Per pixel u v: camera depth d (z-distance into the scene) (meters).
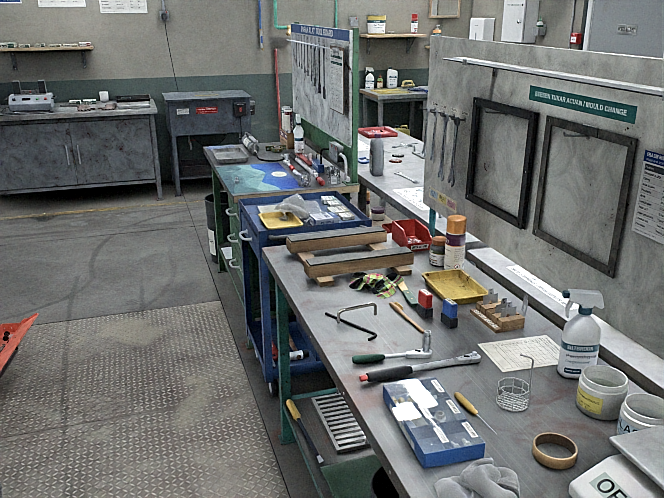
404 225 2.545
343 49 3.081
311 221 2.830
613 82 1.429
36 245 4.943
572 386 1.569
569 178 1.695
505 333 1.821
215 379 3.184
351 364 1.666
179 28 6.246
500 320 1.822
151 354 3.412
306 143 4.658
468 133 2.175
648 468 1.130
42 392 3.080
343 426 2.469
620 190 1.509
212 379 3.184
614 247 1.547
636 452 1.170
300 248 2.358
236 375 3.218
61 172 5.732
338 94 3.226
